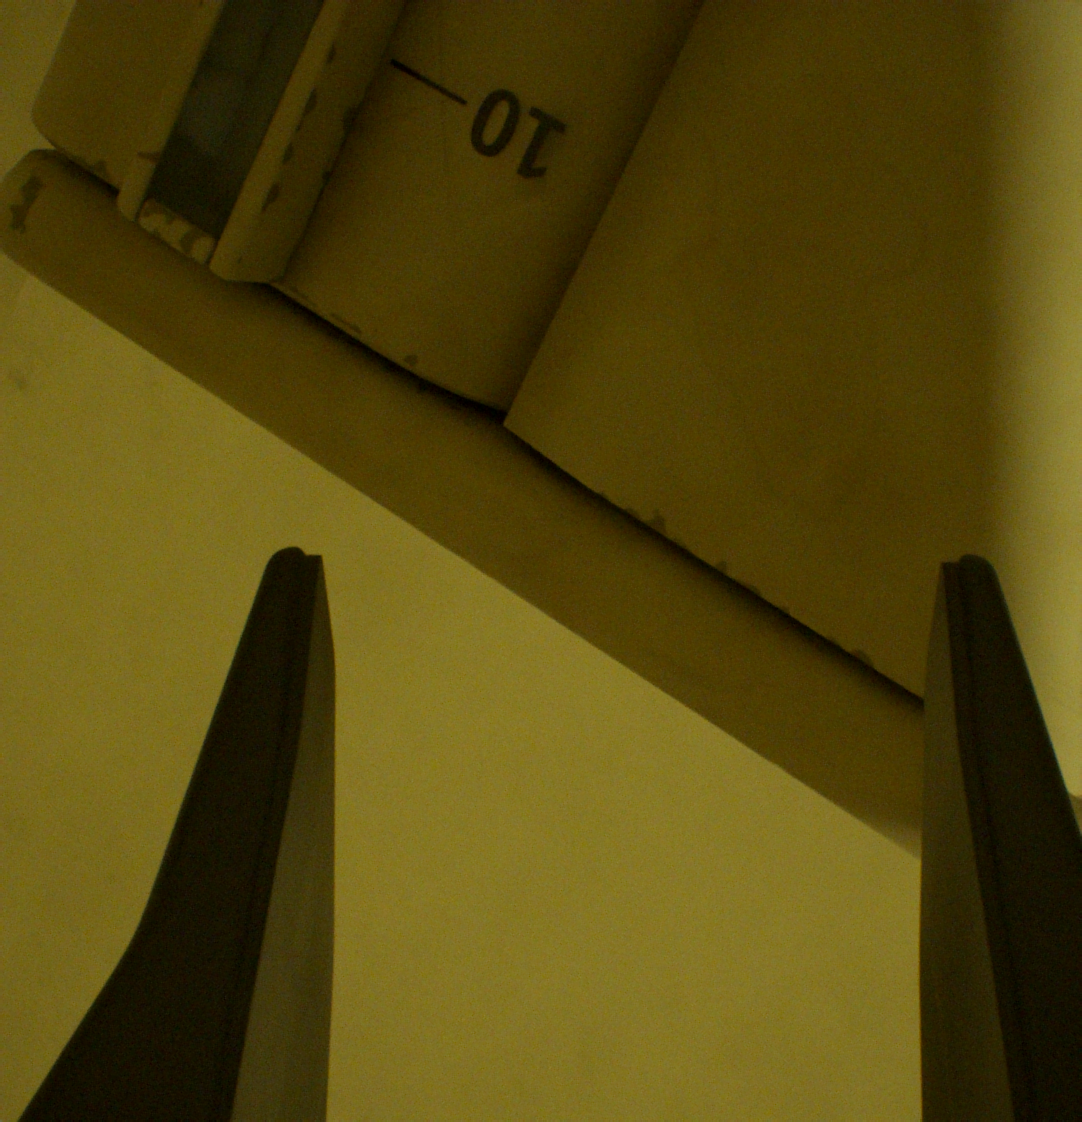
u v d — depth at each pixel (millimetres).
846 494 297
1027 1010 138
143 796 699
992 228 287
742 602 308
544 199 315
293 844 151
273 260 325
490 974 659
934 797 161
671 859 635
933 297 291
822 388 298
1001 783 147
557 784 647
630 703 636
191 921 142
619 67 310
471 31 315
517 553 317
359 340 327
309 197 324
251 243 319
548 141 313
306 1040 160
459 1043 665
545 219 316
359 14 311
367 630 665
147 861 701
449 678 657
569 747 644
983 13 286
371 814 670
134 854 702
